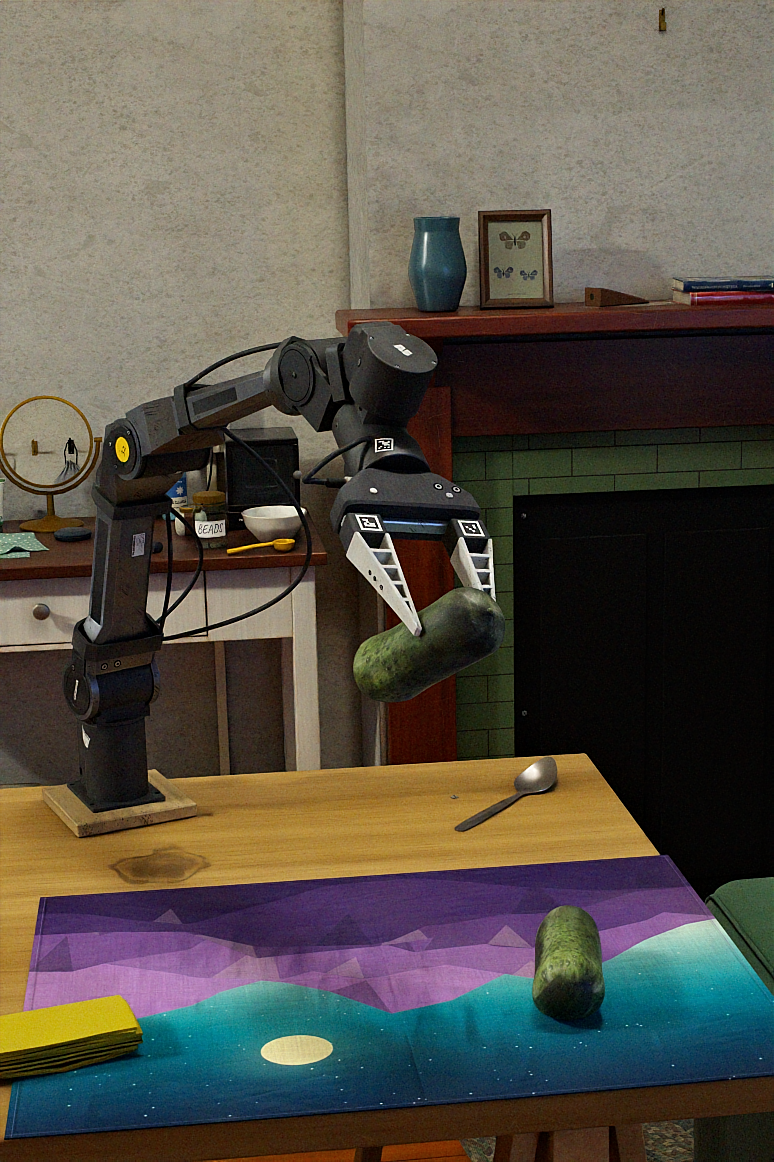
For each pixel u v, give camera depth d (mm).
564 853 1756
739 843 3381
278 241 3341
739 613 3280
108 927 1604
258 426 3413
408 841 1796
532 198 3063
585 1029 1396
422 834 1814
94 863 1757
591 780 1959
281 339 3382
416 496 1392
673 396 3128
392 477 1401
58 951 1557
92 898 1668
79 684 1842
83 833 1824
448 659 1298
